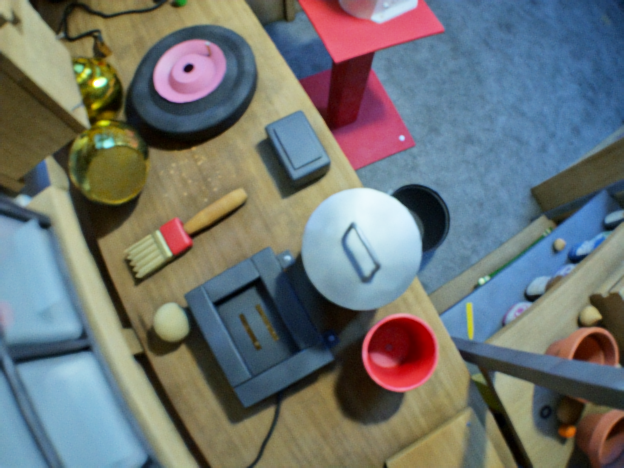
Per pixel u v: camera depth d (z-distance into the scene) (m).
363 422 0.556
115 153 0.489
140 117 0.588
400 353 0.572
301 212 0.613
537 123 1.684
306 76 1.653
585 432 0.509
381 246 0.461
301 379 0.565
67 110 0.342
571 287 0.594
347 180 0.627
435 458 0.530
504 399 0.553
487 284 0.993
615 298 0.522
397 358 0.570
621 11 1.949
